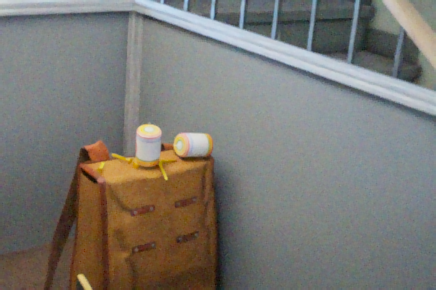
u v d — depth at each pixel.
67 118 1.950
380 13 2.939
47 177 1.968
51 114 1.917
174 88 1.891
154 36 1.933
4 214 1.923
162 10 1.833
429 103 1.239
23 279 1.846
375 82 1.318
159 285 1.674
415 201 1.320
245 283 1.761
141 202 1.589
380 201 1.386
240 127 1.695
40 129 1.911
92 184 1.551
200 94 1.803
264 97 1.613
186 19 1.756
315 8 1.745
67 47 1.885
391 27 2.902
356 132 1.411
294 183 1.573
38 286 1.821
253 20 2.597
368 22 2.992
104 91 1.994
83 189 1.583
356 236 1.448
